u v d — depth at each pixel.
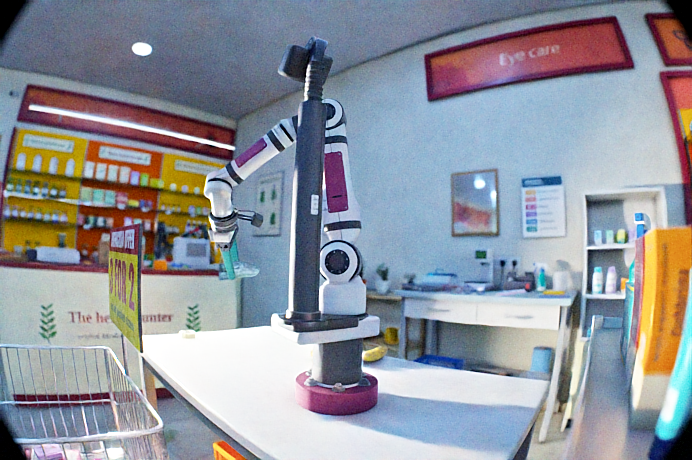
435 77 2.696
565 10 1.912
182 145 4.159
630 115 1.650
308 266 0.579
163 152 3.949
